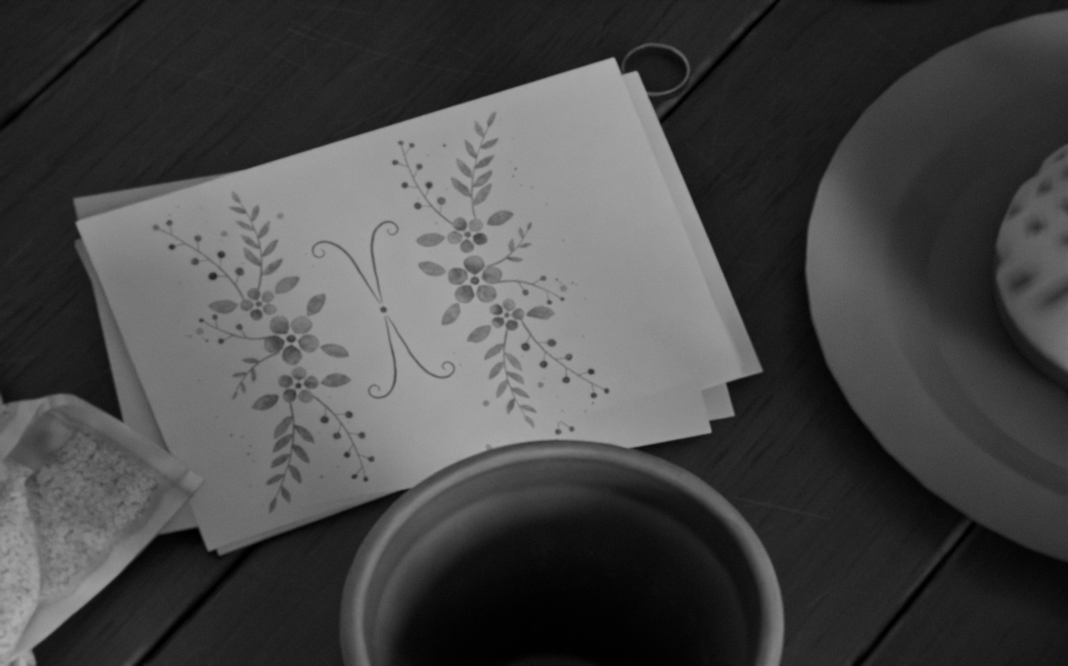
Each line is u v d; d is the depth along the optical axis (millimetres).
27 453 886
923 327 933
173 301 894
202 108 974
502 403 906
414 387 902
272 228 901
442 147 911
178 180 960
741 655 797
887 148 954
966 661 882
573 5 999
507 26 994
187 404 891
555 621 864
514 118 915
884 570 897
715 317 919
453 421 903
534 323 910
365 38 990
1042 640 886
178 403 891
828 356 911
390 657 801
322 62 985
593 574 844
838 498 908
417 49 988
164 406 890
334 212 904
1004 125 968
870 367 913
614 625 859
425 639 830
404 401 902
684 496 803
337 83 981
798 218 959
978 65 970
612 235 916
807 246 930
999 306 917
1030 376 927
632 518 821
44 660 875
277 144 968
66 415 890
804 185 965
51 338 929
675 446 916
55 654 876
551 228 913
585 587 850
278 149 967
